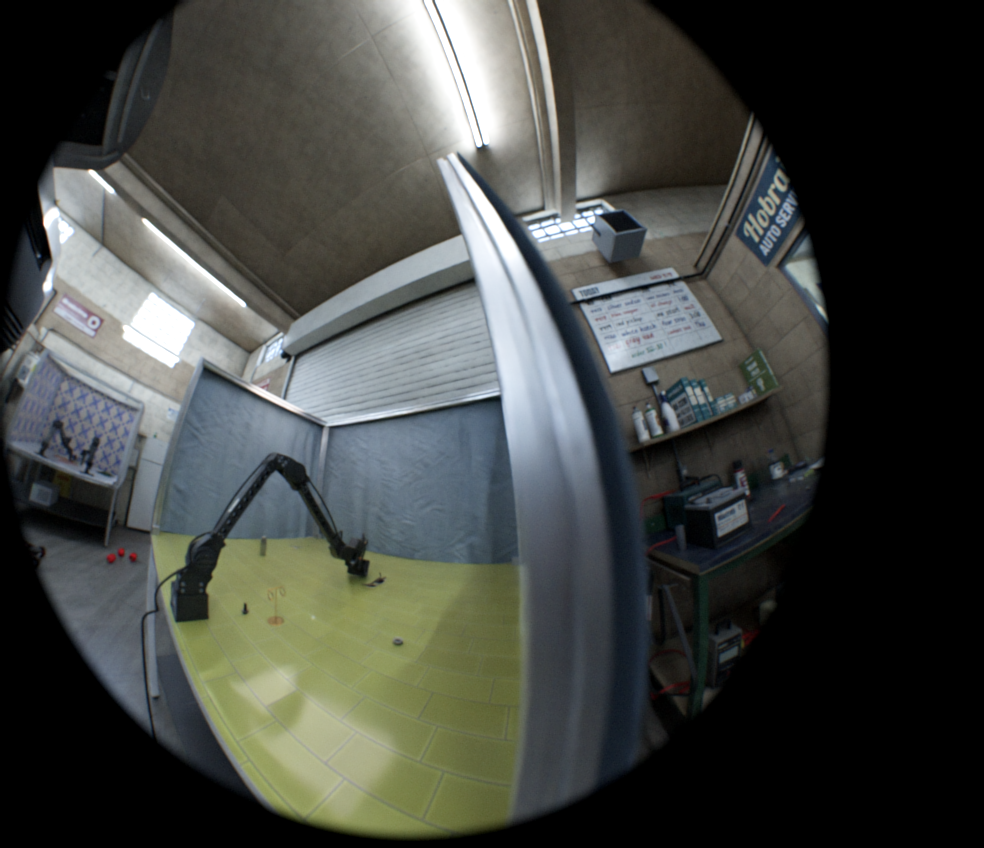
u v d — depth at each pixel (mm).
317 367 2698
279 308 3402
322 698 169
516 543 939
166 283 2511
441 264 1947
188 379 3139
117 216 1179
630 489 64
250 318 3660
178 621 190
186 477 773
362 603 558
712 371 711
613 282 1331
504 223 192
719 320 730
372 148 1638
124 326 1623
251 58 651
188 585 253
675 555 377
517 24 553
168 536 552
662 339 988
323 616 441
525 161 1646
